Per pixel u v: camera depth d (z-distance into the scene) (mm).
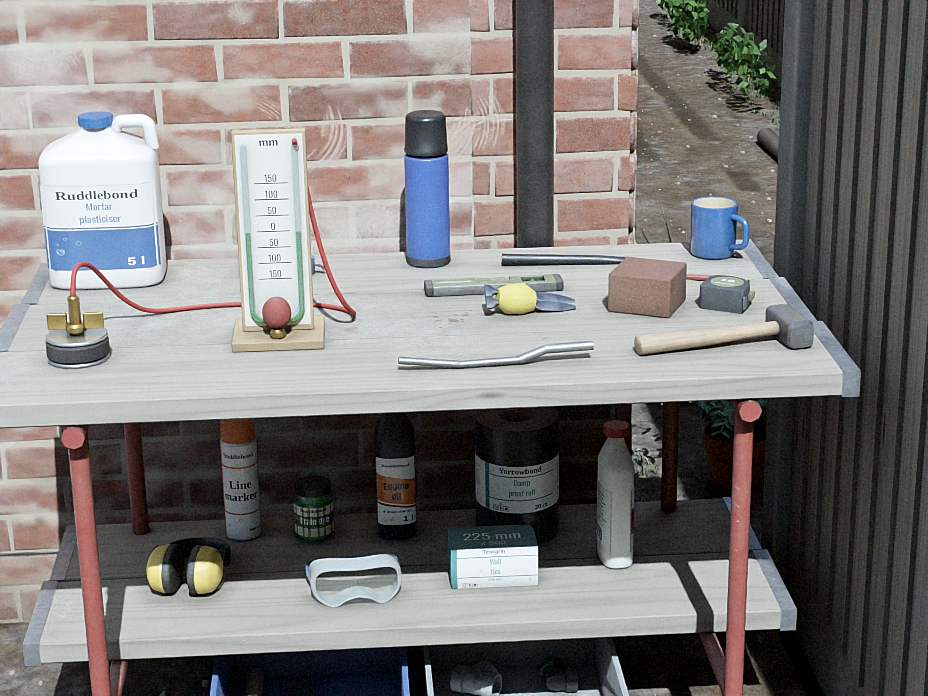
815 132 3173
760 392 2671
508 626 3031
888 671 2857
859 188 2921
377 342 2820
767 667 3377
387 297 3027
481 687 3252
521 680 3334
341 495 3536
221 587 3162
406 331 2866
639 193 6517
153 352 2792
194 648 3005
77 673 3393
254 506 3319
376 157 3313
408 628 3021
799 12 3174
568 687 3272
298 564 3241
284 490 3524
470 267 3176
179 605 3102
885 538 2830
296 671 3363
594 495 3574
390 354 2769
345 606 3090
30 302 3028
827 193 3110
